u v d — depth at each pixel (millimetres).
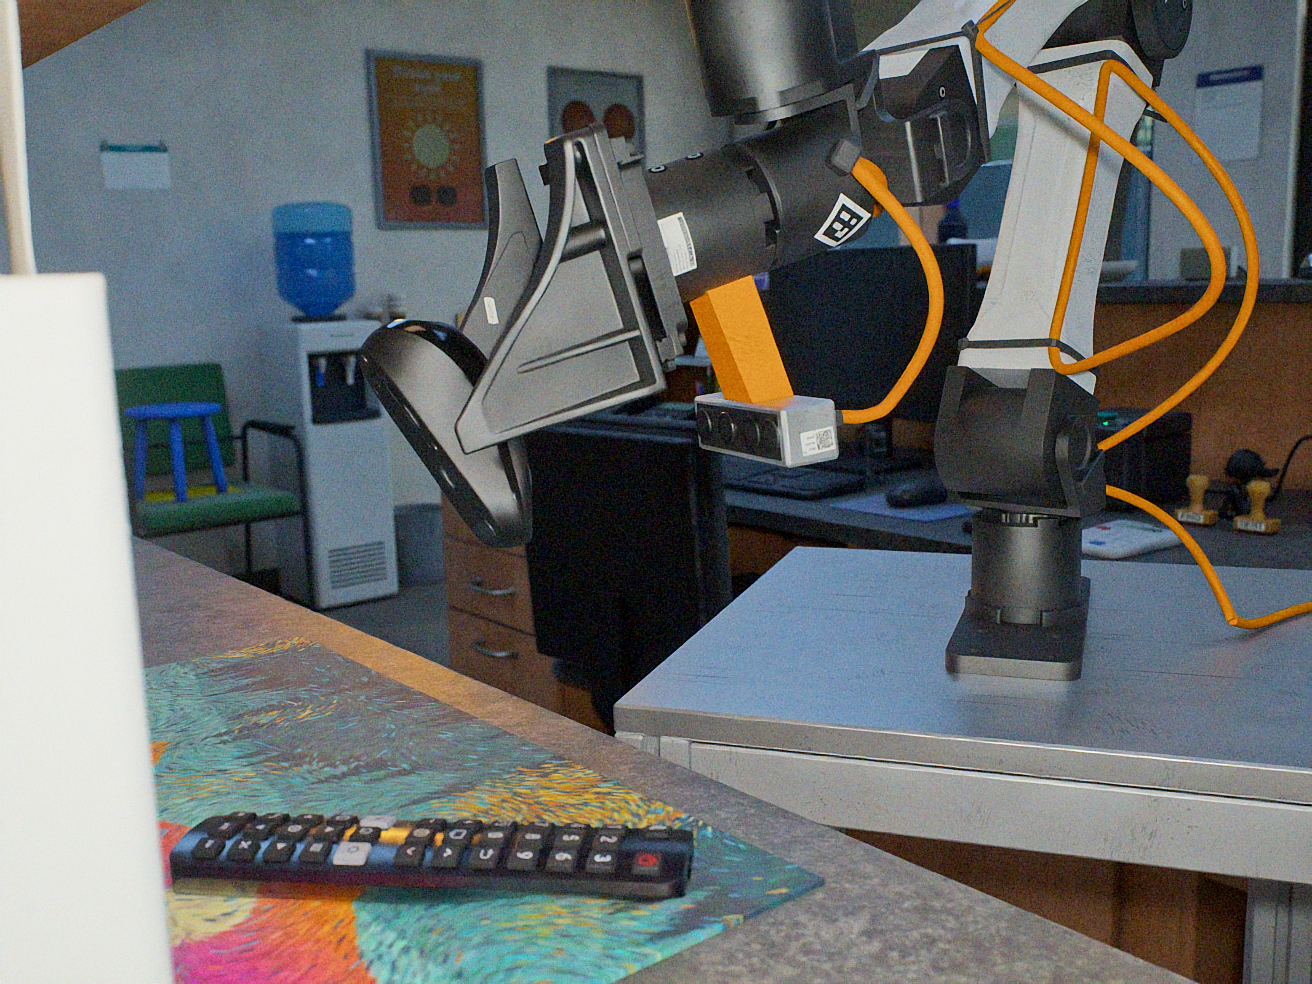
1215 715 612
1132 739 584
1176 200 542
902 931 408
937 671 690
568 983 379
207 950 404
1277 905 897
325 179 4603
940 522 1867
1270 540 1685
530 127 5121
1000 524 736
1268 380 2065
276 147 4477
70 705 229
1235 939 1652
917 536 1782
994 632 725
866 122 562
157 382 4211
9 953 228
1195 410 2166
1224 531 1749
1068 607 740
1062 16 680
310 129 4547
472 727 598
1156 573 892
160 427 4212
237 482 4293
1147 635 745
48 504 222
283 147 4492
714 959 394
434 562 4757
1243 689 647
